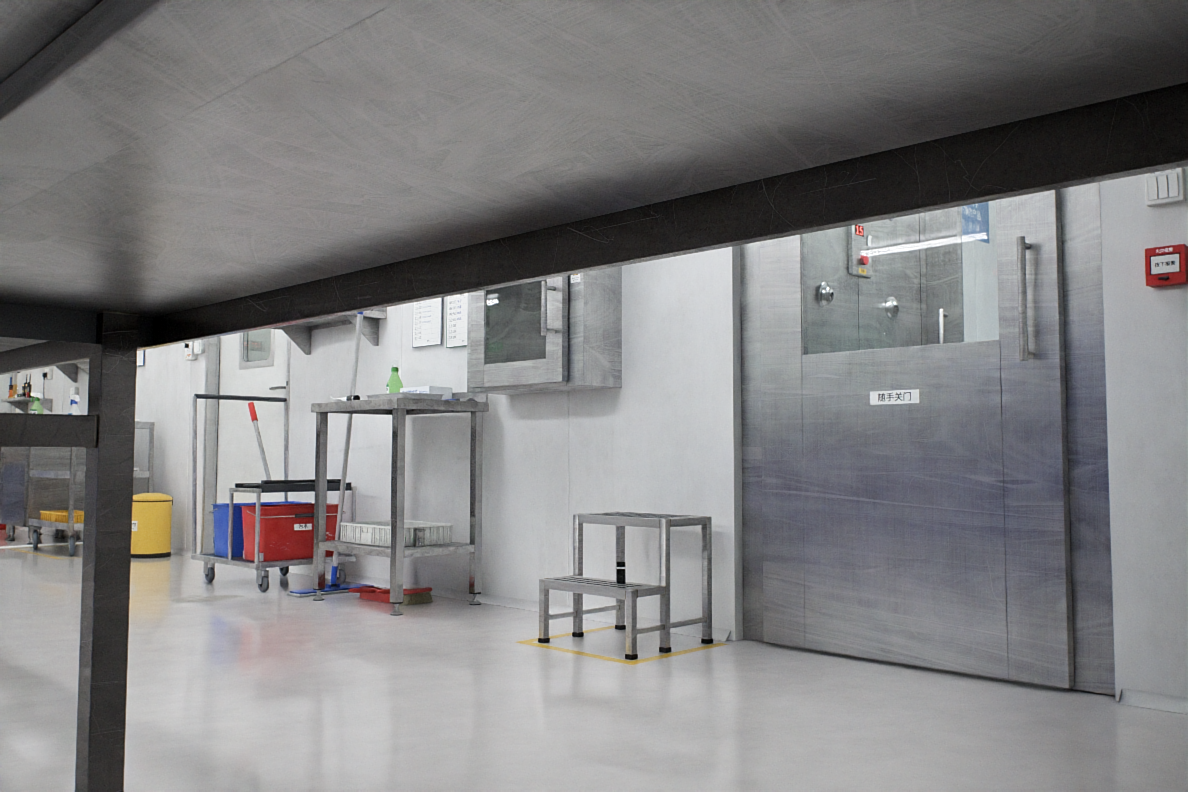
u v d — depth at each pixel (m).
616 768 2.041
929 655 2.976
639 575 3.775
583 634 3.536
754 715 2.461
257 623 3.801
